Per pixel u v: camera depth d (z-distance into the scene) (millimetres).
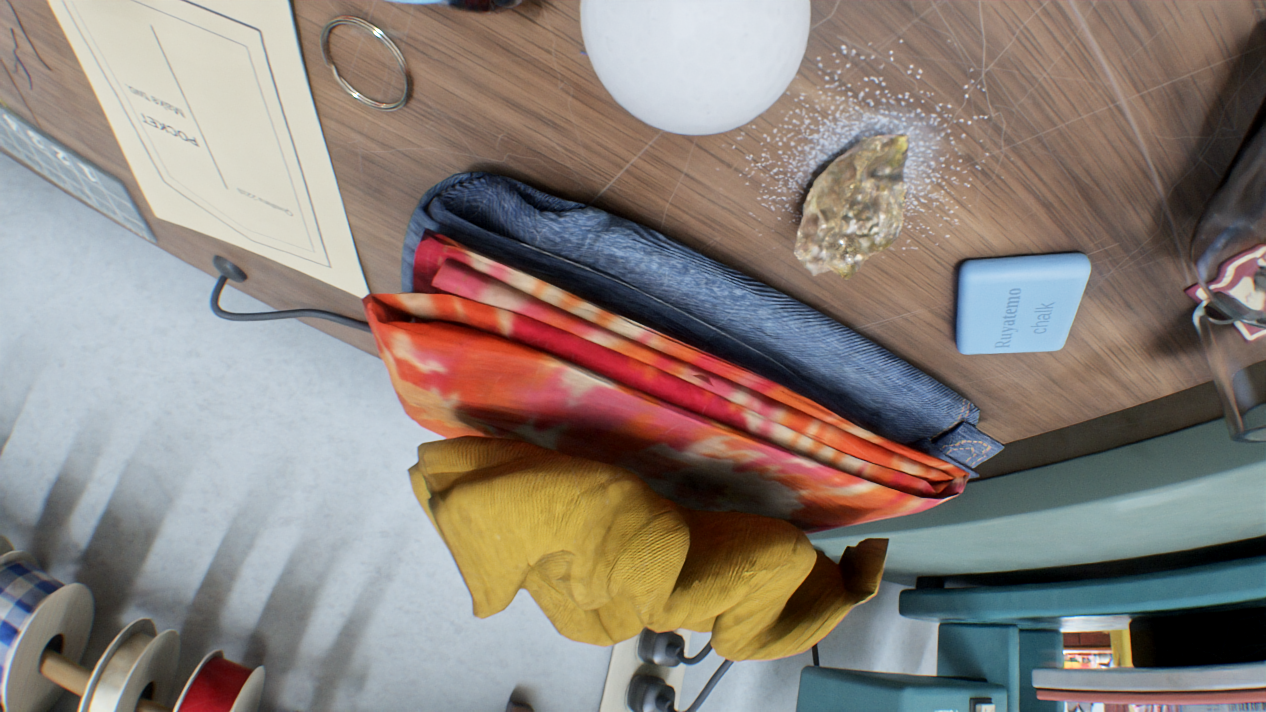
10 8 106
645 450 215
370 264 228
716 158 142
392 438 346
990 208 137
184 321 283
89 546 200
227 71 133
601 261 158
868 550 187
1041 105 108
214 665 181
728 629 164
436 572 328
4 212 210
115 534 213
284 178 180
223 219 212
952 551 343
